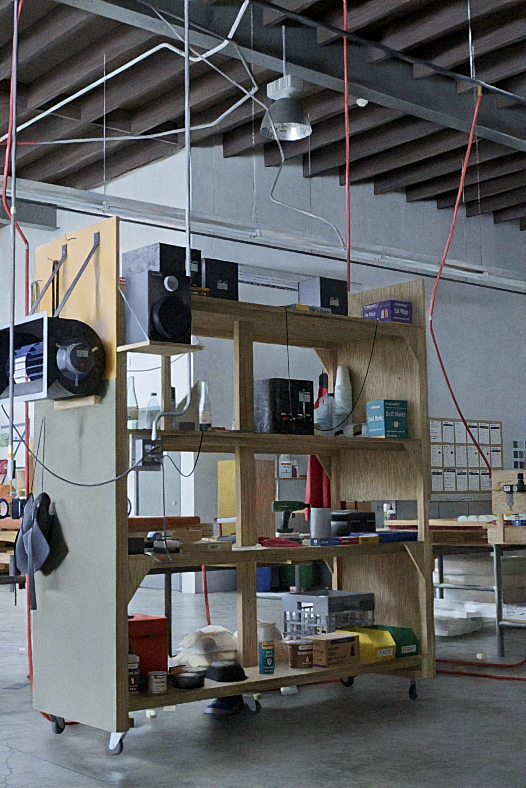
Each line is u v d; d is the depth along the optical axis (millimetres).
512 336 15313
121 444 4164
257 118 11701
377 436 5279
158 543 4359
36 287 4621
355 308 5737
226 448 5224
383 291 5585
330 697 5279
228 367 11925
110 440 4173
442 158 12844
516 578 8772
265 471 6275
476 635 7556
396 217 13940
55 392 4177
